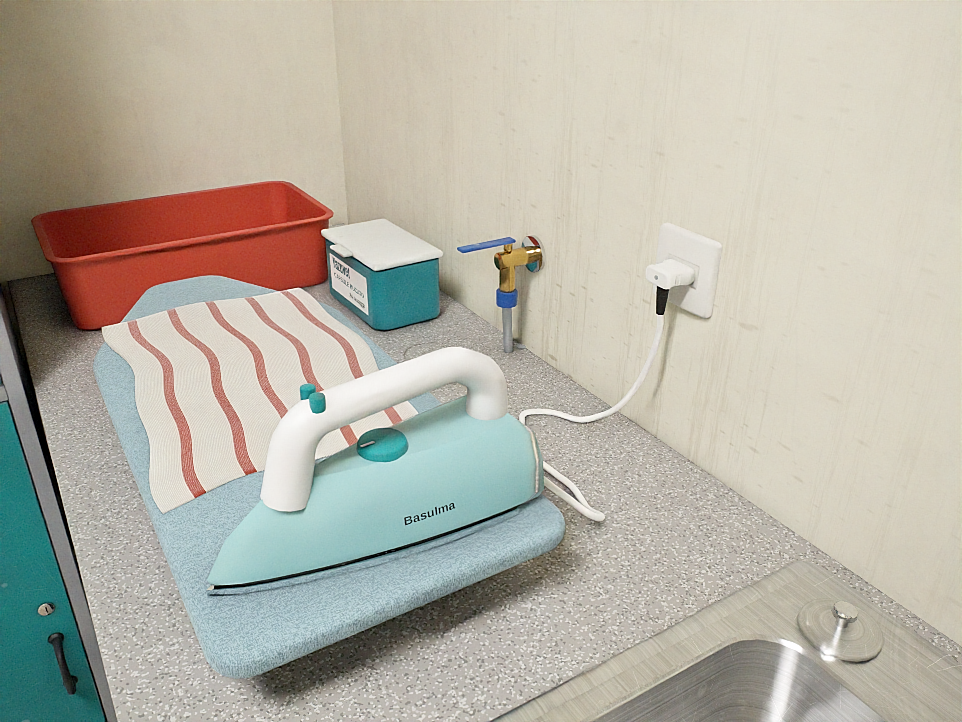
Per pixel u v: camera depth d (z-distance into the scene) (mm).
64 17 1289
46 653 1195
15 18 1256
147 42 1364
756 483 860
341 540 623
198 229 1462
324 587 619
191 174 1488
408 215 1433
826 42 670
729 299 830
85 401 1030
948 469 668
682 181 847
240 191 1478
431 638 686
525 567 763
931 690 638
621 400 938
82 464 908
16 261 1395
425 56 1246
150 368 927
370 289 1188
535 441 690
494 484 671
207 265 1253
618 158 924
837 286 717
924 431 679
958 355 638
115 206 1377
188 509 703
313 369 928
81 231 1363
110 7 1316
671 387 940
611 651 674
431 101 1264
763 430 834
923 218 636
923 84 611
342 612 597
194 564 641
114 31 1332
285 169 1576
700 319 873
